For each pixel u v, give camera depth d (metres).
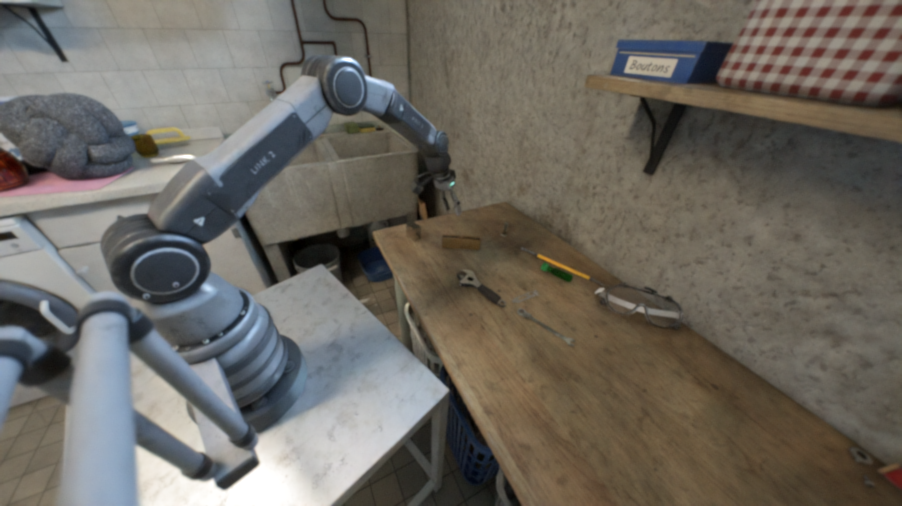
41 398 1.267
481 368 0.595
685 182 0.629
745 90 0.412
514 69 0.994
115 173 1.043
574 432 0.500
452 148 1.527
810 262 0.492
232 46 1.340
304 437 0.510
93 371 0.124
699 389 0.566
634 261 0.786
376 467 0.499
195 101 1.390
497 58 1.051
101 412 0.108
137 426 0.224
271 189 1.274
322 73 0.408
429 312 0.714
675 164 0.636
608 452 0.475
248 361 0.451
